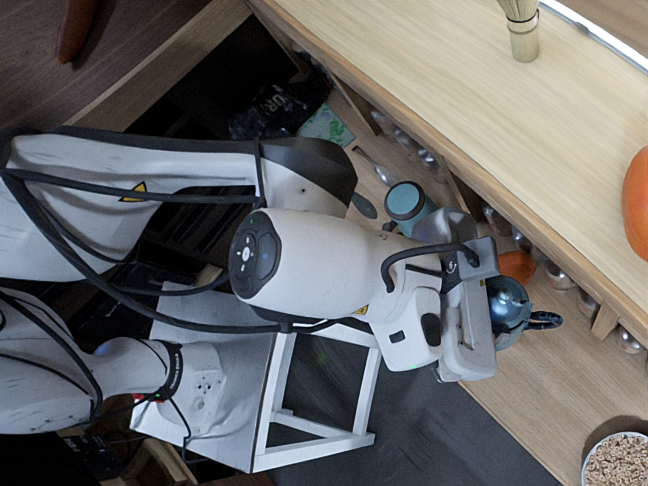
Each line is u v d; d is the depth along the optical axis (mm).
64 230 268
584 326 850
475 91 327
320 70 818
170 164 299
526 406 839
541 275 859
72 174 268
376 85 330
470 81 328
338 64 338
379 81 330
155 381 677
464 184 707
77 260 247
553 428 835
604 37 322
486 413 1554
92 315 976
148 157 290
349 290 324
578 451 831
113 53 672
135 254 340
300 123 895
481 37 333
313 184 346
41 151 263
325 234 298
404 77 330
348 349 1577
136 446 1121
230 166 322
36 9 679
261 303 286
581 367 844
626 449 790
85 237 283
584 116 324
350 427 1554
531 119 324
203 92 783
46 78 668
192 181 326
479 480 1535
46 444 794
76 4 657
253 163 328
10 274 279
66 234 270
